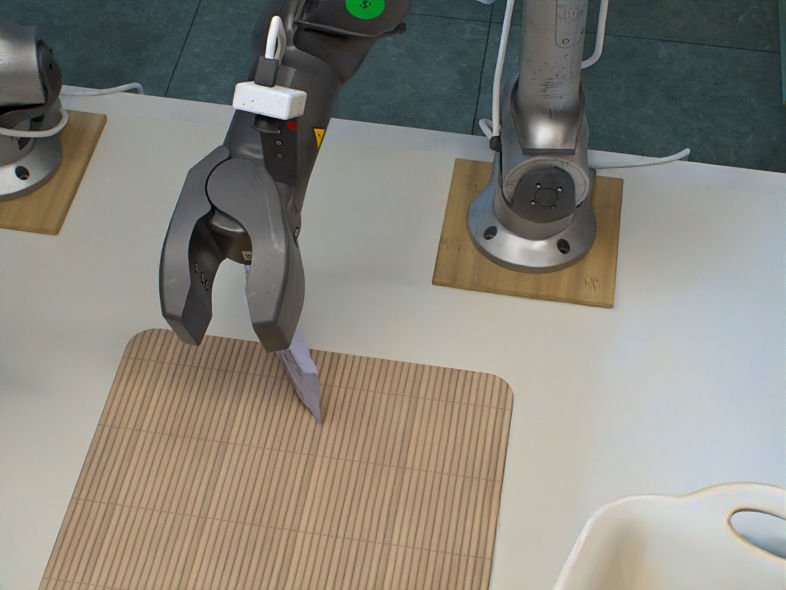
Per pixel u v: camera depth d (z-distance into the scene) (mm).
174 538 1000
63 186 1214
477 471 1042
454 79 2654
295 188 978
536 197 1077
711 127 2585
